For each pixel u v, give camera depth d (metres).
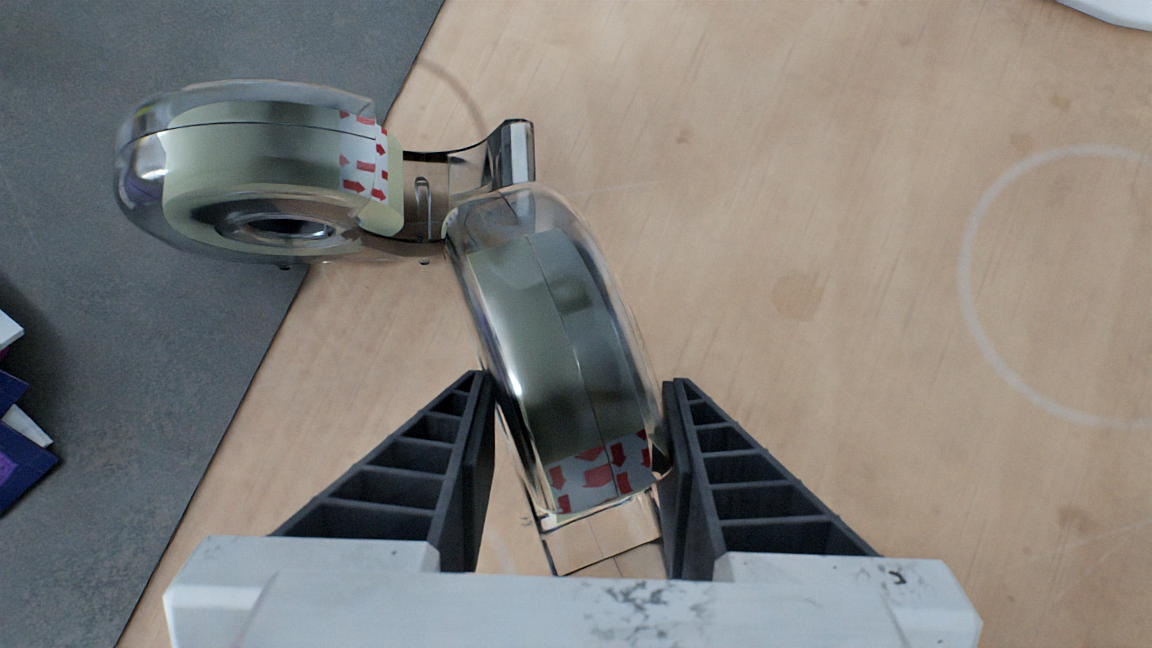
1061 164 0.251
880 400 0.238
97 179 0.247
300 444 0.235
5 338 0.226
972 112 0.254
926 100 0.254
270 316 0.240
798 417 0.237
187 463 0.232
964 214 0.248
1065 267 0.245
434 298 0.242
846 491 0.233
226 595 0.092
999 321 0.242
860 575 0.099
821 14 0.259
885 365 0.239
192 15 0.257
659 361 0.239
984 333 0.241
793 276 0.244
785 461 0.234
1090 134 0.253
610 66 0.256
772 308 0.242
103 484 0.231
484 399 0.148
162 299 0.240
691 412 0.149
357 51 0.255
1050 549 0.230
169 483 0.231
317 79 0.253
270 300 0.241
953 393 0.238
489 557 0.229
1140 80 0.256
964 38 0.258
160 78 0.253
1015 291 0.244
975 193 0.249
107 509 0.230
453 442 0.141
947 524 0.231
